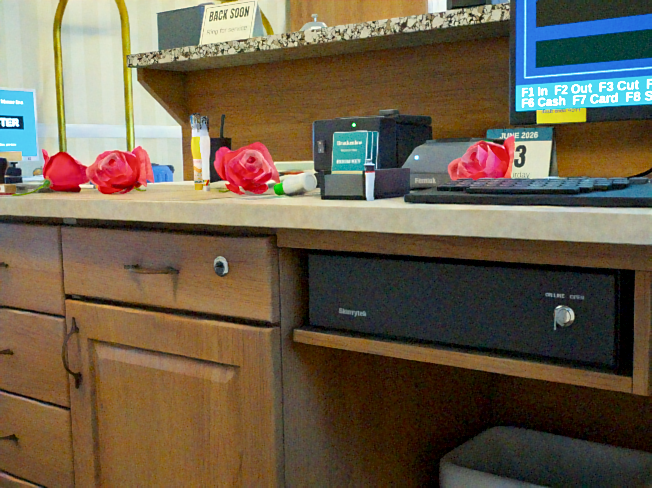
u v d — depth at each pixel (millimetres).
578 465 1413
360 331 1060
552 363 907
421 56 1694
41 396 1449
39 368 1444
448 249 949
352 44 1661
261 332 1117
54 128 3896
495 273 936
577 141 1516
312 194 1266
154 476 1284
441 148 1343
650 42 1148
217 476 1198
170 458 1257
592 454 1398
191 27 1949
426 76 1692
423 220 919
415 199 992
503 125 1600
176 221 1161
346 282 1064
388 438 1354
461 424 1558
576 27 1210
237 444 1172
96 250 1316
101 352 1337
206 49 1823
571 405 1571
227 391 1169
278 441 1130
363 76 1784
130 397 1301
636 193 871
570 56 1219
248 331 1132
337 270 1071
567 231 821
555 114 1243
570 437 1434
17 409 1499
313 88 1869
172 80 2077
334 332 1089
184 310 1214
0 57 3679
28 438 1486
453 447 1537
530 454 1467
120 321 1297
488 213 871
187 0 4551
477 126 1634
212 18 1881
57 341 1404
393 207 942
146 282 1251
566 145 1529
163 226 1247
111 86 4168
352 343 1058
